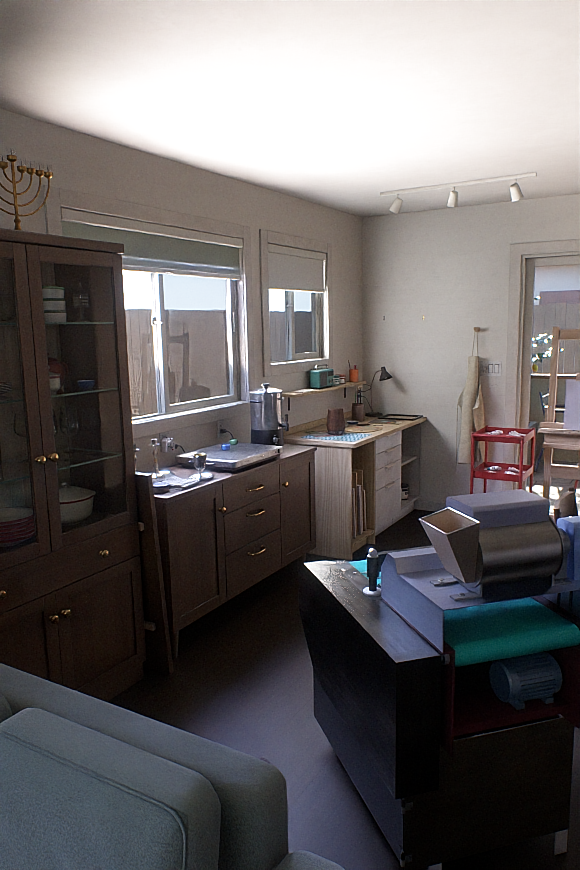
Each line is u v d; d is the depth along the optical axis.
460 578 1.755
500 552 1.714
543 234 4.864
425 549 1.995
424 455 5.598
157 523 3.028
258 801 1.180
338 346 5.343
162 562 3.051
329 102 2.666
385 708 1.744
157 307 3.610
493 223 5.028
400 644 1.753
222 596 3.403
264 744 2.536
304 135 3.120
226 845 1.195
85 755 1.190
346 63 2.272
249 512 3.563
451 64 2.301
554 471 4.757
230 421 4.146
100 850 1.109
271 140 3.192
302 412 4.916
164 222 3.489
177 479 3.214
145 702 2.839
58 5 1.825
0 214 2.689
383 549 4.702
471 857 1.979
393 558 1.933
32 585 2.446
